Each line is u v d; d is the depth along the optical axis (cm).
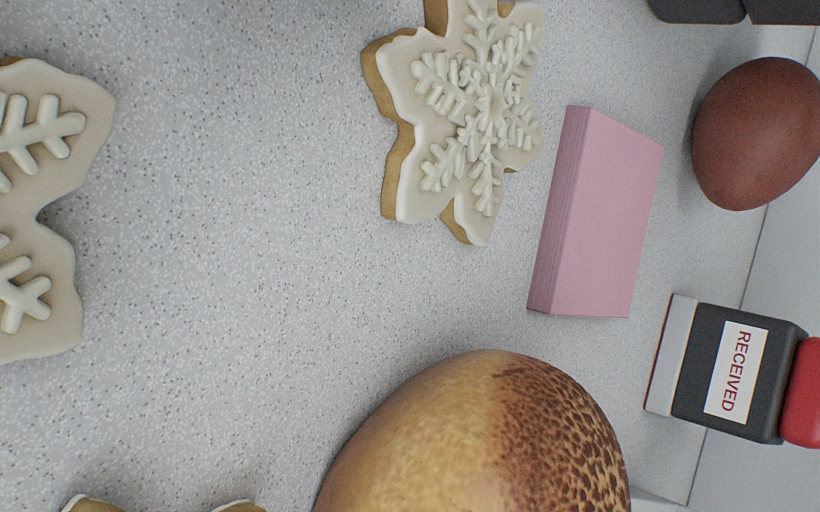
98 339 16.6
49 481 16.3
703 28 39.9
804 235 52.7
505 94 24.6
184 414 18.7
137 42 16.1
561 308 30.7
